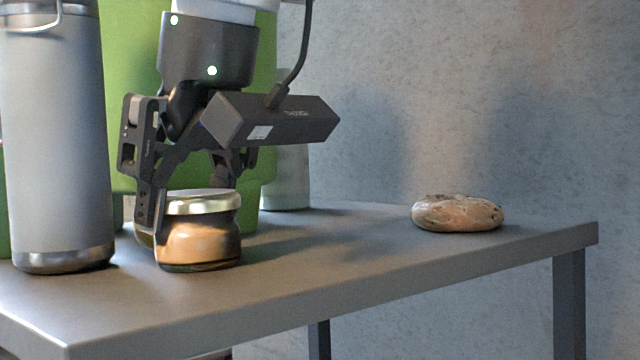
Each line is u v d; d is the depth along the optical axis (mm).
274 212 904
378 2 1008
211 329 422
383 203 1032
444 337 965
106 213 570
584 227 710
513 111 855
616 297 775
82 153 547
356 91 1056
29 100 531
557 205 820
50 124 534
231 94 470
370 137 1041
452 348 956
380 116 1022
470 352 933
